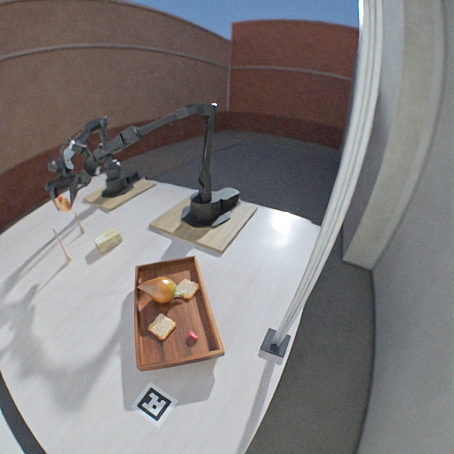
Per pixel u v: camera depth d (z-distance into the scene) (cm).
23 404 19.5
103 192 101.5
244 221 81.0
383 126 114.6
